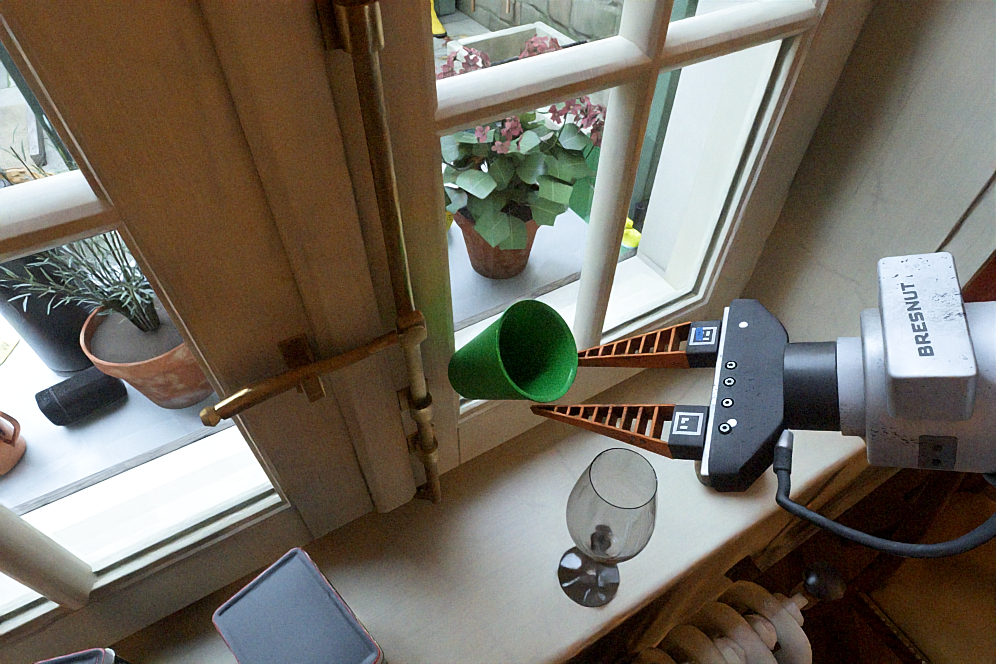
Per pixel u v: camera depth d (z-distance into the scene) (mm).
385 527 679
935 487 893
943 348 284
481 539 669
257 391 396
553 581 637
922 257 328
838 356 344
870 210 633
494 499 703
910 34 541
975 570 1101
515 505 698
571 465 735
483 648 591
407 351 471
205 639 597
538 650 590
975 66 504
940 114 541
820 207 689
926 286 313
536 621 609
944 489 881
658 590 635
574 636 599
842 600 1193
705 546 664
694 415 384
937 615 1050
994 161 518
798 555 1583
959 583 1083
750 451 344
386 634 600
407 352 472
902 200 599
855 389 334
